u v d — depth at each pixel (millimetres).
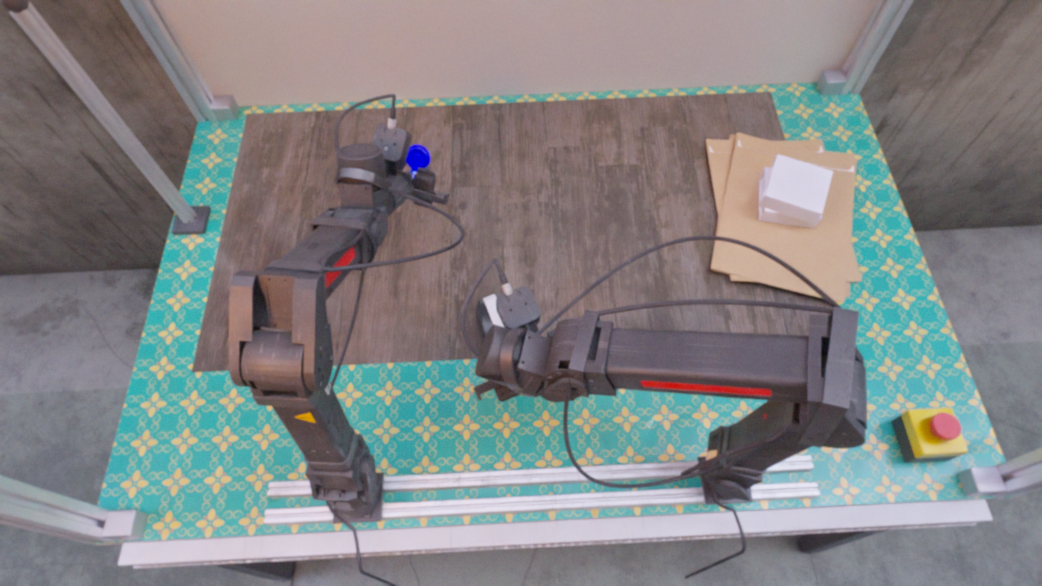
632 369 631
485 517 959
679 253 1174
